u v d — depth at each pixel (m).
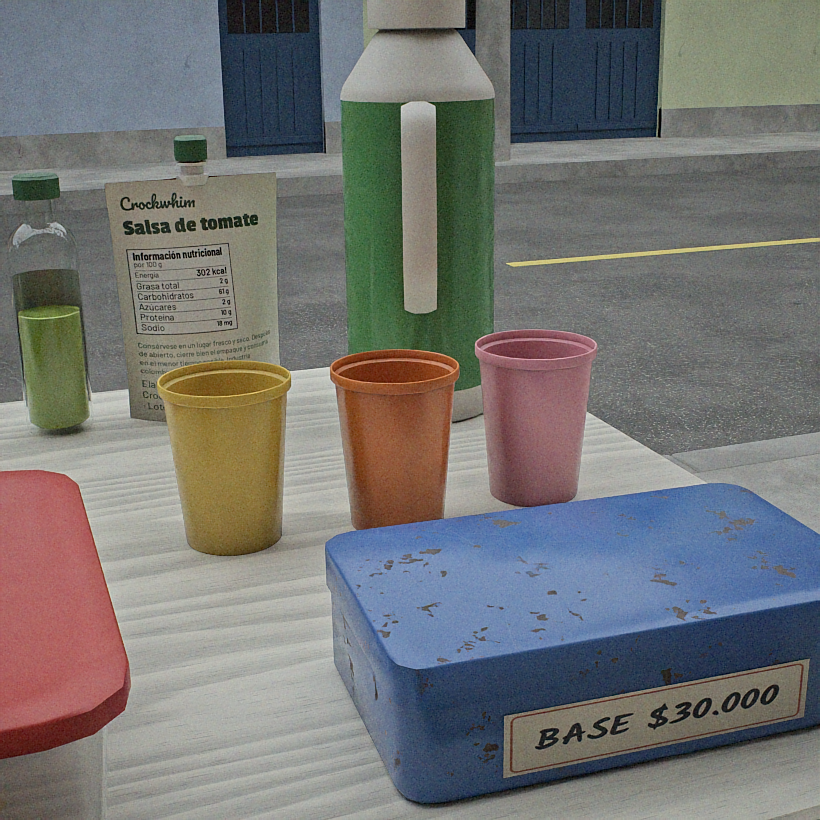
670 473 0.702
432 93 0.730
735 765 0.423
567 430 0.643
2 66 9.650
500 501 0.664
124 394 0.871
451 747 0.397
